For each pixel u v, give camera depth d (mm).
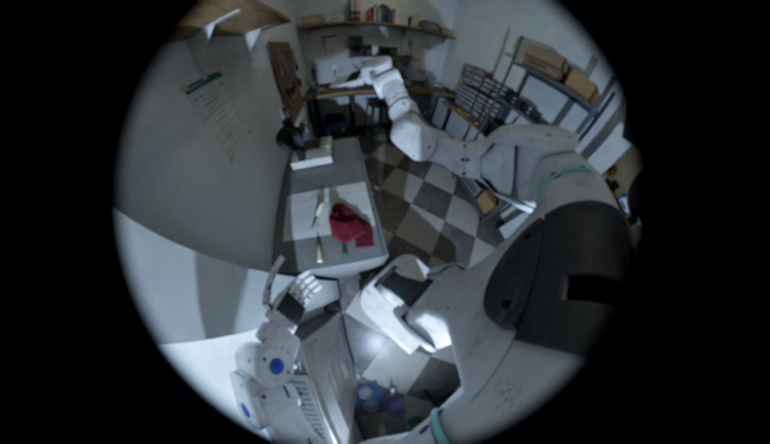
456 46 1286
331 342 488
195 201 207
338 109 2074
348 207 692
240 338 197
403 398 509
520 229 120
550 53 303
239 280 203
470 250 1301
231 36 203
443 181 1831
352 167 859
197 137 208
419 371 667
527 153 145
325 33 1086
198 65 133
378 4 878
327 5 784
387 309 724
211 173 271
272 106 671
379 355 765
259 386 66
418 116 369
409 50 1472
